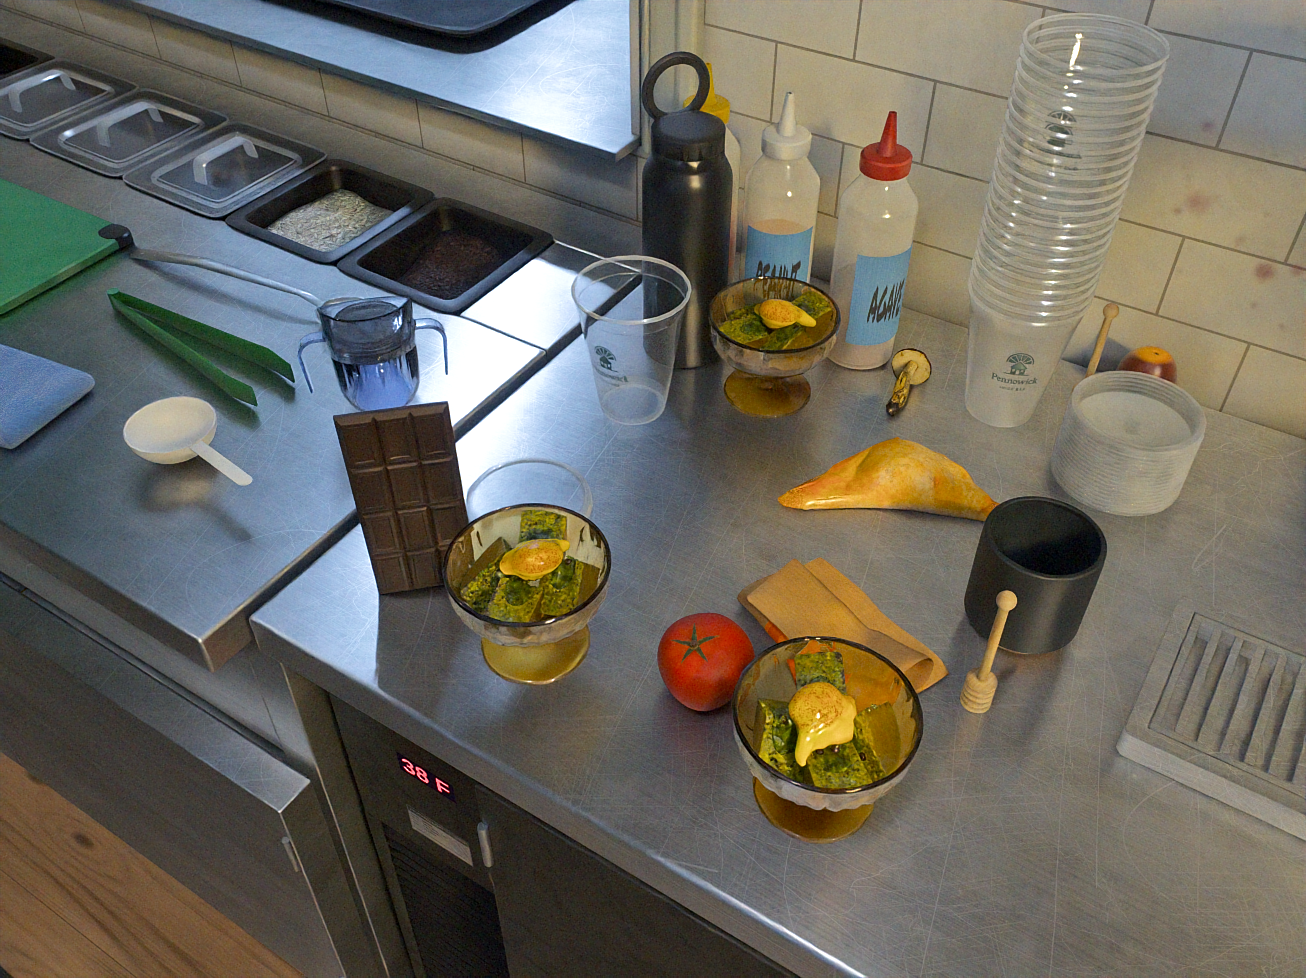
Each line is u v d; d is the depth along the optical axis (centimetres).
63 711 123.6
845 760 66.4
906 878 69.7
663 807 73.2
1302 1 81.2
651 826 72.3
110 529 92.7
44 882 169.1
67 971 159.7
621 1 145.4
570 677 80.6
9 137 140.9
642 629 83.7
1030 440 98.7
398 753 96.0
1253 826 72.3
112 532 92.4
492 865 86.5
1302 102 84.8
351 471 77.3
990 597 78.6
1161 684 77.2
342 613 84.9
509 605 75.4
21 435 99.3
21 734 142.3
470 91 127.0
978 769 75.2
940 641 82.9
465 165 136.3
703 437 99.1
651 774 75.0
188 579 88.7
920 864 70.4
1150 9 86.6
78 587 92.2
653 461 96.9
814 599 83.2
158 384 106.1
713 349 105.7
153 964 160.3
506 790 77.0
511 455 97.5
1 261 118.7
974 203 103.4
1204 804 73.4
